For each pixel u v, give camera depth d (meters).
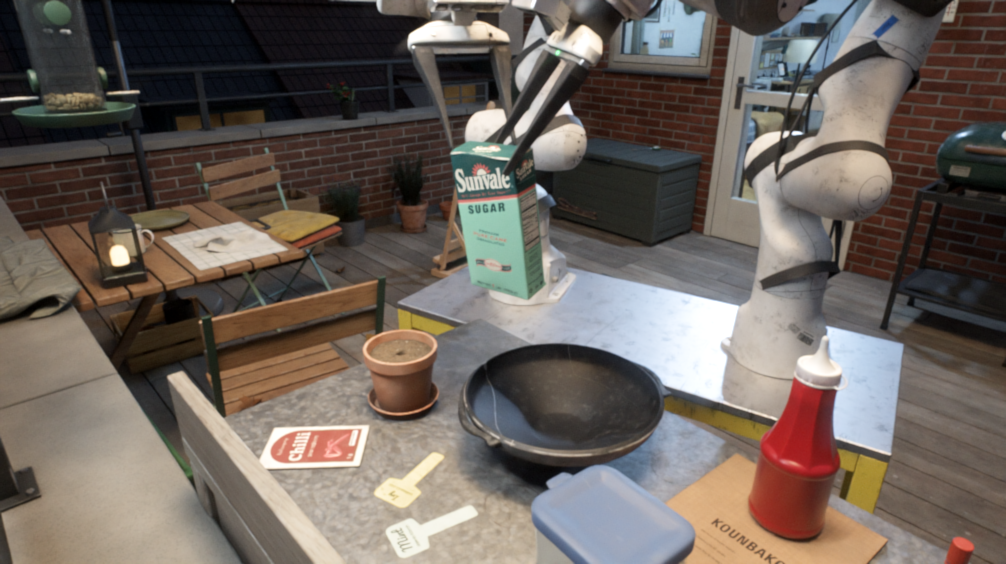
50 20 0.704
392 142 4.408
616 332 1.189
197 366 2.679
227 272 1.741
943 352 2.837
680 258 3.956
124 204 3.371
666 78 4.325
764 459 0.640
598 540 0.460
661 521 0.478
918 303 3.336
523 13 5.133
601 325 1.216
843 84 0.900
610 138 4.814
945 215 3.321
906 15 0.858
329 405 0.873
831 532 0.654
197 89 3.591
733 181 4.150
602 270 3.753
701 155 4.283
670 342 1.153
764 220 1.008
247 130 3.699
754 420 0.951
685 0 0.666
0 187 2.988
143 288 1.604
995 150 2.513
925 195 2.765
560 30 0.623
